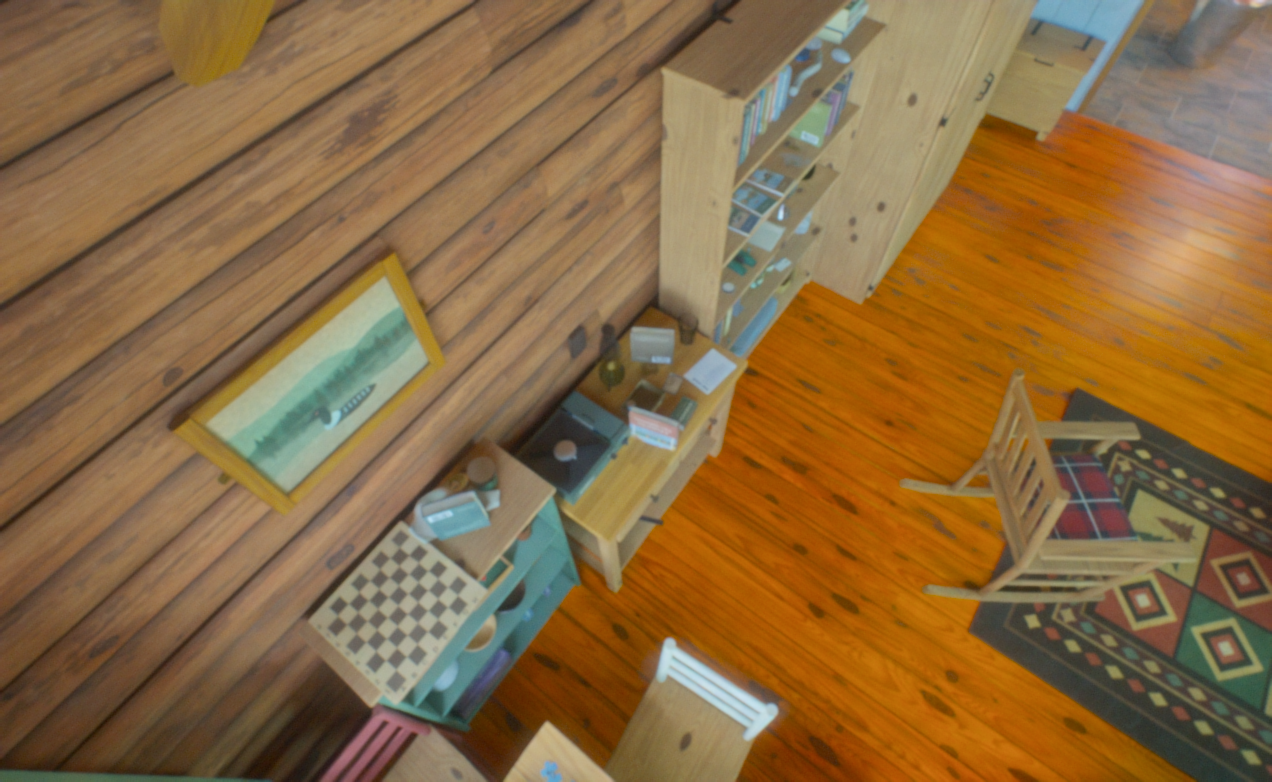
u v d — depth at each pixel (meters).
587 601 2.896
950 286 3.793
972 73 2.638
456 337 1.812
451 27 1.271
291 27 1.024
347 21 1.082
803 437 3.297
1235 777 2.471
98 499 1.138
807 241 3.404
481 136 1.459
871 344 3.590
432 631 1.793
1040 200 4.147
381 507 1.896
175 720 1.620
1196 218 4.025
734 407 3.402
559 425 2.376
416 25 1.195
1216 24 4.581
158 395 1.140
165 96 0.932
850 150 3.053
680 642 2.793
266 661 1.820
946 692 2.660
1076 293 3.739
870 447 3.257
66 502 1.104
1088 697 2.629
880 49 2.625
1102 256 3.882
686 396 2.513
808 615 2.836
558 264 2.012
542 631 2.833
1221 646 2.716
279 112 1.071
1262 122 4.489
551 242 1.914
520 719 2.653
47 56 0.792
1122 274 3.804
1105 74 4.336
